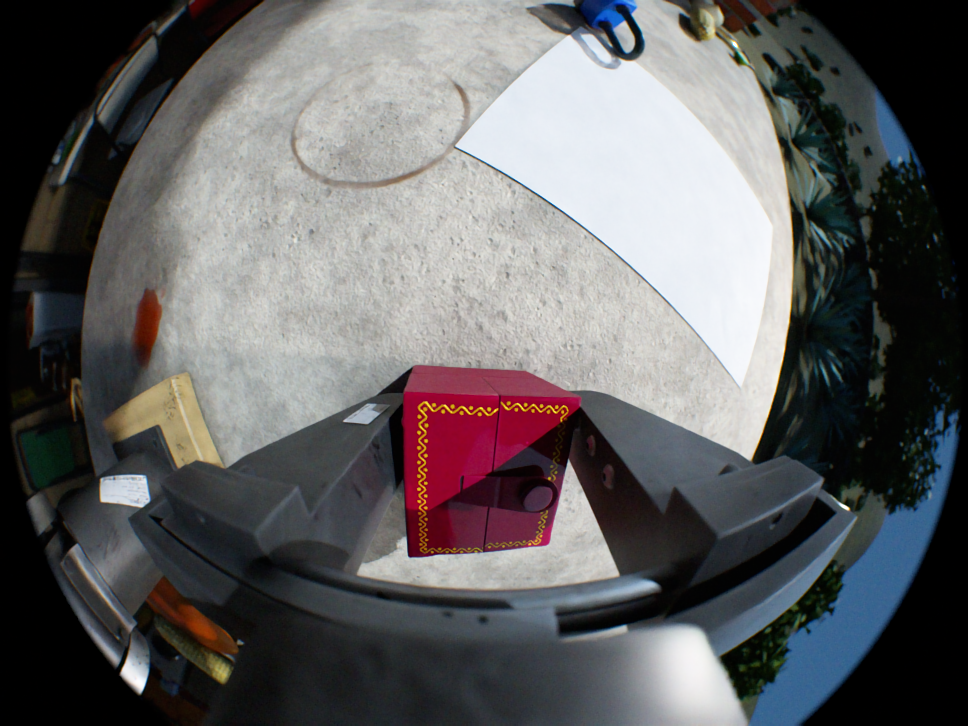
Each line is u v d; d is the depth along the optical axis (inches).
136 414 3.01
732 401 7.41
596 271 5.54
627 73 4.88
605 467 2.48
